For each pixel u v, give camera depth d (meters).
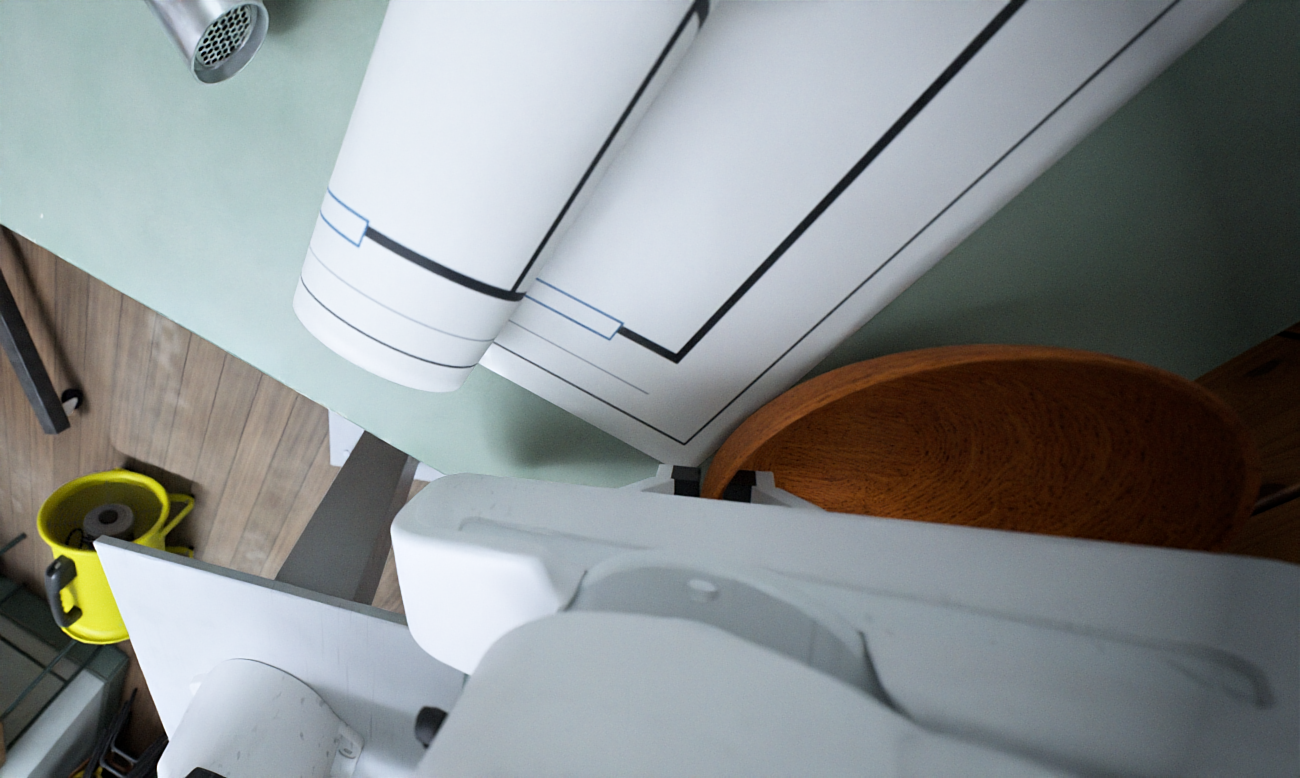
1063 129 0.132
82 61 0.220
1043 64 0.128
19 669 2.068
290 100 0.197
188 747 0.366
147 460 1.512
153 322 1.232
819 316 0.171
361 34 0.178
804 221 0.160
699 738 0.057
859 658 0.089
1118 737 0.069
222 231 0.236
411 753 0.388
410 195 0.134
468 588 0.139
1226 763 0.064
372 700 0.370
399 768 0.406
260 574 1.594
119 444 1.523
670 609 0.110
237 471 1.392
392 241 0.142
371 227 0.144
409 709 0.358
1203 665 0.078
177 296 0.265
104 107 0.227
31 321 1.390
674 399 0.201
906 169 0.146
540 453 0.234
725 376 0.190
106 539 0.406
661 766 0.055
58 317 1.344
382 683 0.354
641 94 0.121
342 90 0.189
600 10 0.105
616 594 0.117
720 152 0.159
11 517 2.014
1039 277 0.148
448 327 0.154
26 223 0.277
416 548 0.148
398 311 0.152
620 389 0.206
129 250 0.261
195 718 0.391
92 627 1.376
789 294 0.171
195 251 0.247
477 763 0.066
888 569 0.107
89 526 1.295
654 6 0.106
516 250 0.141
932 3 0.130
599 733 0.061
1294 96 0.118
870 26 0.135
